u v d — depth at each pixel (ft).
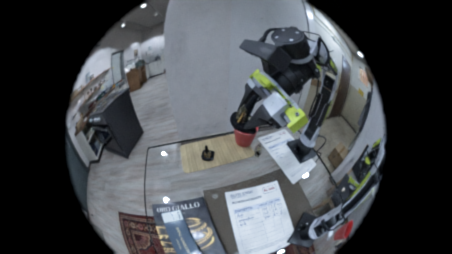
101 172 3.373
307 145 1.567
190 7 1.425
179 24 1.898
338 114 8.220
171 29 1.946
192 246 0.773
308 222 0.856
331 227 0.447
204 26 2.213
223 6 1.646
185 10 1.484
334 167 4.179
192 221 1.053
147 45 11.839
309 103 5.713
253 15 2.046
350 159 2.520
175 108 3.956
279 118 0.589
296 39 0.310
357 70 3.017
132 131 4.686
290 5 1.138
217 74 3.564
